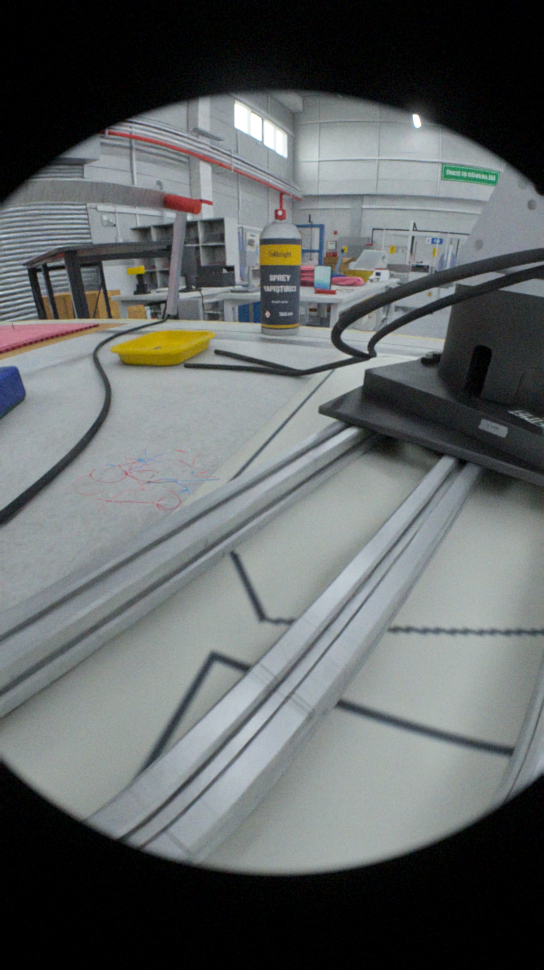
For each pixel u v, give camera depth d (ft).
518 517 0.548
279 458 0.576
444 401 0.633
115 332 2.043
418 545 0.402
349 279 9.277
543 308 0.514
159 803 0.197
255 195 32.554
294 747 0.246
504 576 0.443
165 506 0.576
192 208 1.692
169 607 0.408
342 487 0.623
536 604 0.402
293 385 1.118
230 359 1.405
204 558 0.441
